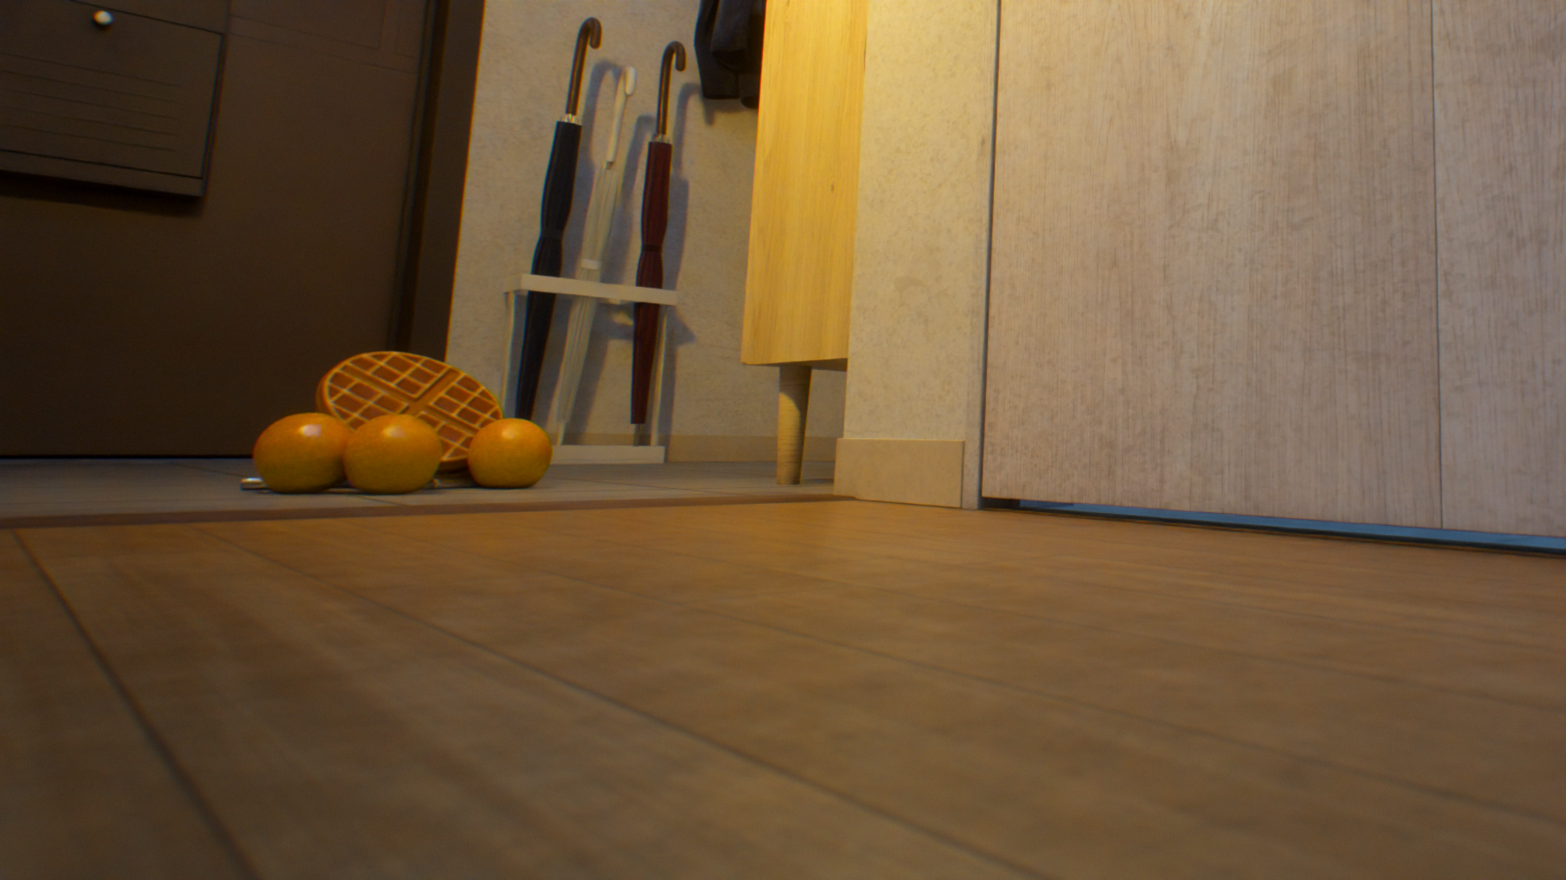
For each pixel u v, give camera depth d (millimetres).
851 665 293
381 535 632
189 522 694
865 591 434
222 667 279
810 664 294
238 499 926
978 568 517
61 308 1780
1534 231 632
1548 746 224
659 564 513
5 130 1699
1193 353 795
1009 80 978
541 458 1173
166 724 225
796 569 502
